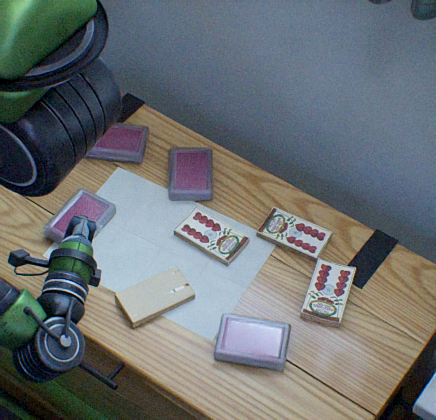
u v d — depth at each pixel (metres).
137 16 1.803
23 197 1.634
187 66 1.807
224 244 1.568
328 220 1.615
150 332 1.479
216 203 1.633
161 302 1.496
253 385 1.428
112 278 1.537
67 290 1.345
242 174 1.672
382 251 1.577
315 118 1.687
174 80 1.857
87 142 0.940
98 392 1.639
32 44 0.830
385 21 1.460
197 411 1.408
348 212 1.794
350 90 1.594
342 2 1.487
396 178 1.660
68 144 0.913
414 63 1.478
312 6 1.529
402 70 1.501
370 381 1.435
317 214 1.622
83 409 1.734
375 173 1.684
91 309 1.502
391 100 1.554
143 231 1.594
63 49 0.869
